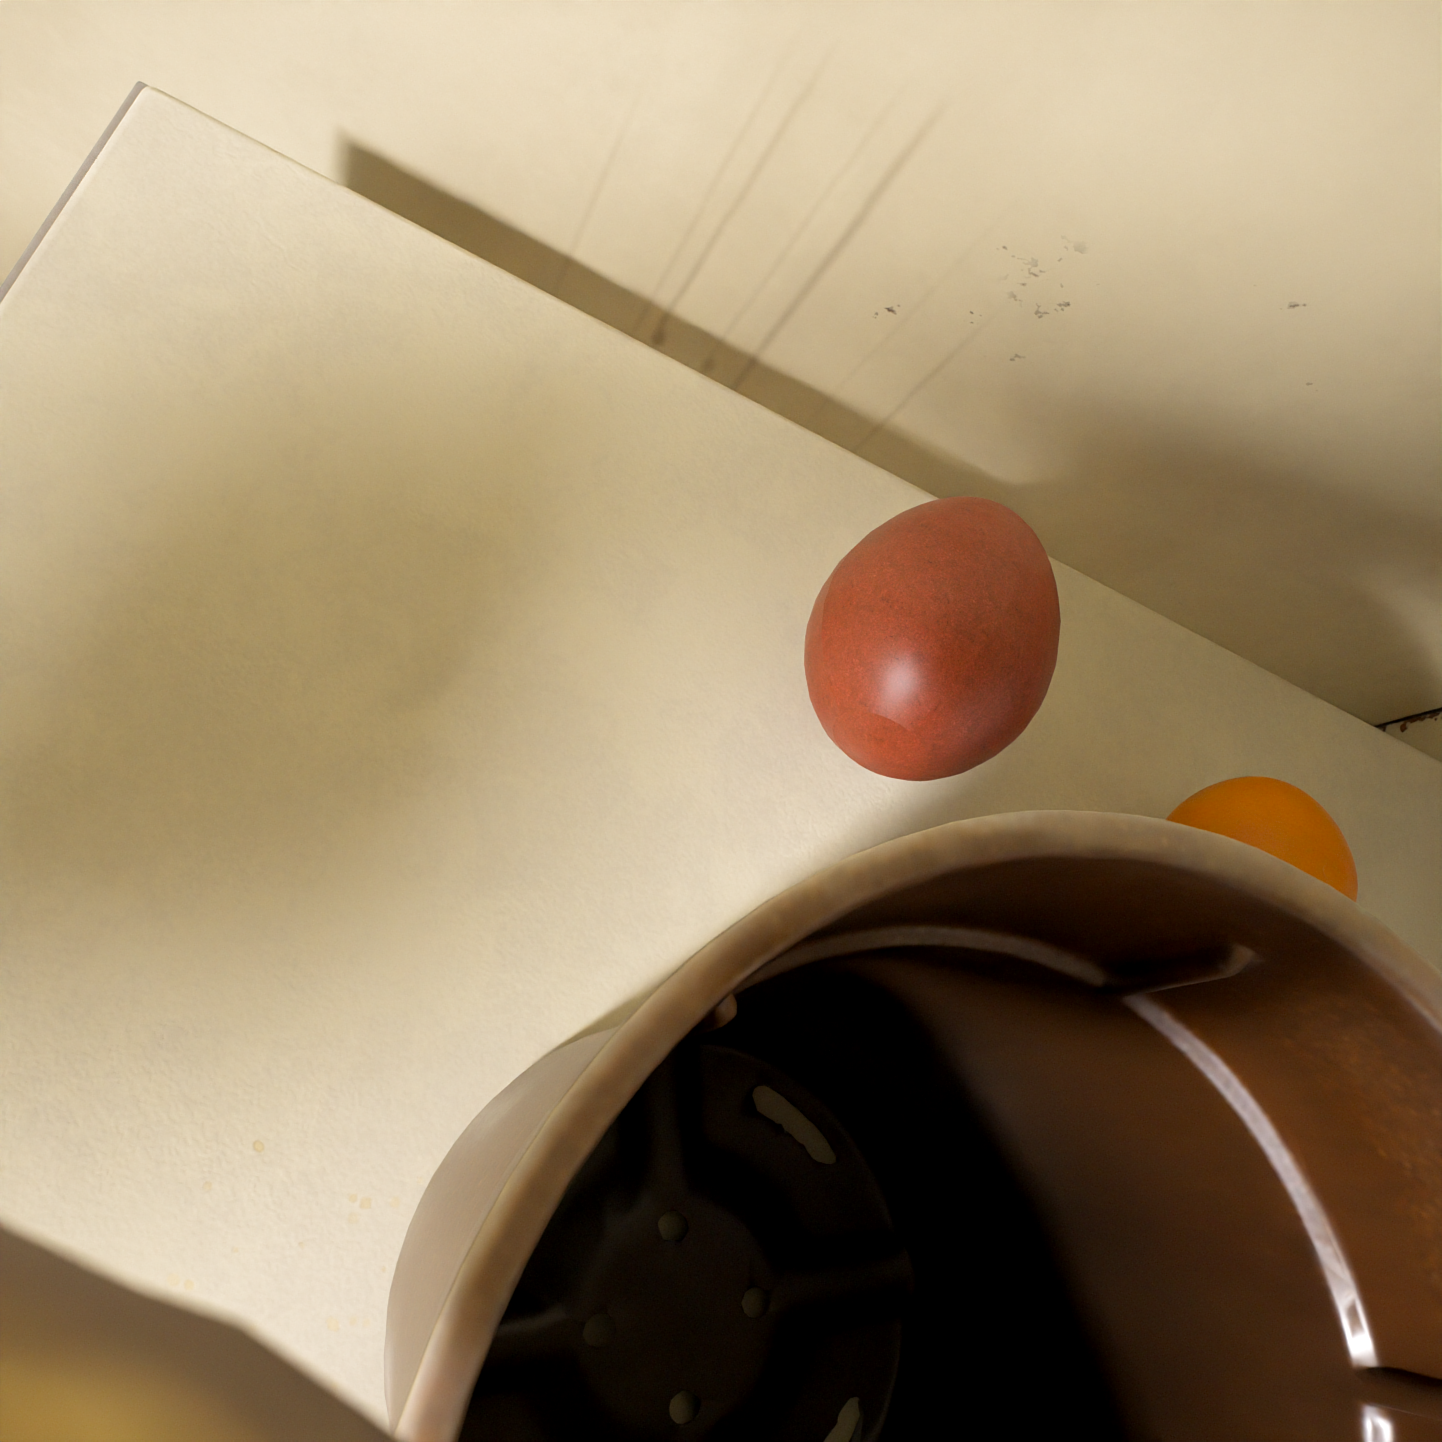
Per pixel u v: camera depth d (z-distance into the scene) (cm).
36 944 23.8
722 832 29.5
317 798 26.4
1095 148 28.6
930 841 13.3
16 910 23.9
